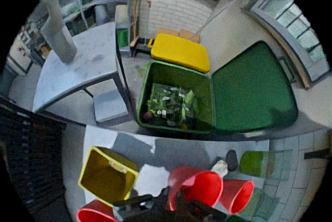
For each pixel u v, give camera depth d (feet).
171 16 2.923
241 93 1.387
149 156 0.689
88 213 0.274
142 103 1.881
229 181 0.651
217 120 1.893
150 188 0.621
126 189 0.433
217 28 2.176
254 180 0.797
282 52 0.484
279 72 0.637
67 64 0.678
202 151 0.792
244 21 1.030
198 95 2.692
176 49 2.121
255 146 0.995
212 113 1.979
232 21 1.416
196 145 0.793
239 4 0.867
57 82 0.604
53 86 0.578
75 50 0.703
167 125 2.439
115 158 0.413
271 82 0.804
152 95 2.525
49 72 0.570
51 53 0.601
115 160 0.383
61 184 1.703
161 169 0.682
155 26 3.539
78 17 1.274
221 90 1.893
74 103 3.056
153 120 2.397
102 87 3.554
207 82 2.300
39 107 0.467
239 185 0.504
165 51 2.026
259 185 0.673
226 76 1.768
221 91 1.891
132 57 4.246
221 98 1.871
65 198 1.624
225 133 1.622
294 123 0.447
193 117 2.793
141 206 0.298
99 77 0.782
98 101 2.635
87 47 0.794
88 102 3.258
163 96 2.505
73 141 2.706
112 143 0.646
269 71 0.812
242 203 0.465
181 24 3.312
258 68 1.011
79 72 0.708
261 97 0.994
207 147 0.812
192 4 2.142
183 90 2.786
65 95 0.690
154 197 0.341
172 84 2.774
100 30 0.908
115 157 0.430
